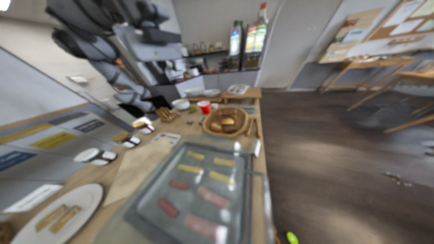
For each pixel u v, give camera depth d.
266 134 1.300
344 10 1.396
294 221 0.608
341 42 1.592
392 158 0.856
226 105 0.771
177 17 1.991
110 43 0.441
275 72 2.316
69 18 0.289
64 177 0.879
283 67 2.184
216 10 1.754
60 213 0.253
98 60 0.467
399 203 0.620
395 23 1.362
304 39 1.737
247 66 2.134
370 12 1.347
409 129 1.098
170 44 0.312
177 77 1.861
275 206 0.678
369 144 0.997
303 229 0.577
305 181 0.785
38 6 1.467
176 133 0.526
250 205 0.214
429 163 0.790
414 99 1.591
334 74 2.036
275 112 1.757
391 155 0.879
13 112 0.746
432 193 0.642
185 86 1.900
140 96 0.687
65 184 0.342
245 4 1.604
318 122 1.384
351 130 1.185
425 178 0.712
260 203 0.236
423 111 1.147
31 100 0.800
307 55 1.903
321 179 0.783
